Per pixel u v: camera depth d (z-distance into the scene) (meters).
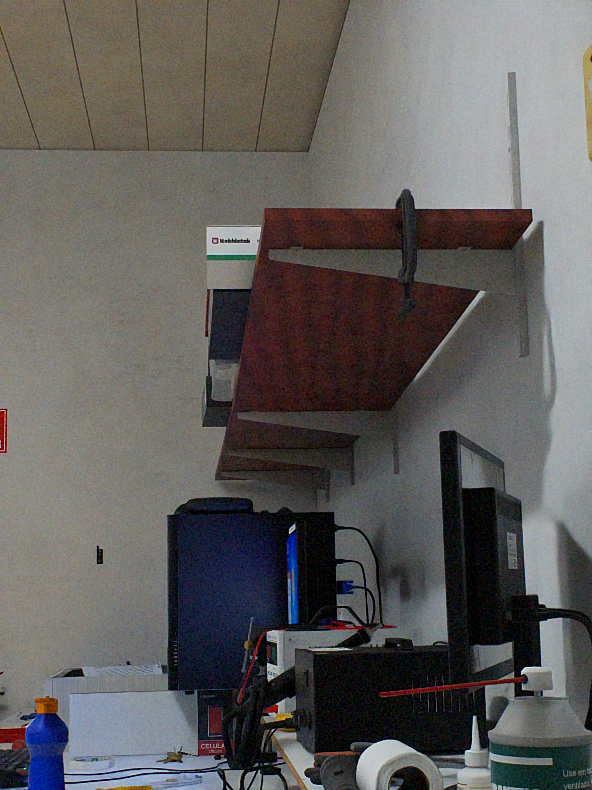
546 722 0.694
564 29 1.597
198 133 4.619
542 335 1.703
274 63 4.024
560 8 1.614
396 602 2.901
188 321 4.703
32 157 4.750
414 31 2.621
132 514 4.578
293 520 3.030
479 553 1.346
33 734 1.883
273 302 2.021
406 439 2.751
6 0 3.568
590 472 1.507
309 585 2.606
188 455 4.627
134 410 4.636
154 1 3.590
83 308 4.678
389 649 1.877
